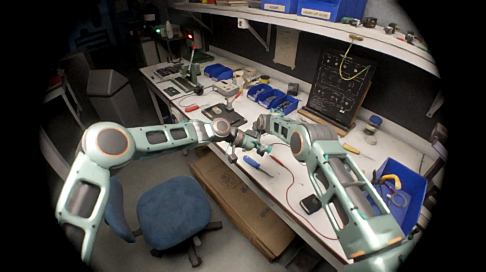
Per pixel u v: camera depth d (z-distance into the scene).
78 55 2.396
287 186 0.776
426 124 0.866
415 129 0.928
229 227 1.417
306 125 0.406
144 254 1.226
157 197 1.098
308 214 0.670
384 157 0.906
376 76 0.988
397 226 0.237
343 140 1.004
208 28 1.946
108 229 1.341
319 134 0.391
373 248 0.215
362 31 0.650
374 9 0.827
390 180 0.772
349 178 0.320
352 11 0.781
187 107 1.181
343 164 0.356
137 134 0.365
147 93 3.064
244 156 0.865
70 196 0.223
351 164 0.352
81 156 0.261
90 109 2.693
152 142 0.397
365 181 0.315
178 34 2.521
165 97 1.386
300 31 1.229
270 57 1.551
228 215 1.442
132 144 0.336
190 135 0.485
